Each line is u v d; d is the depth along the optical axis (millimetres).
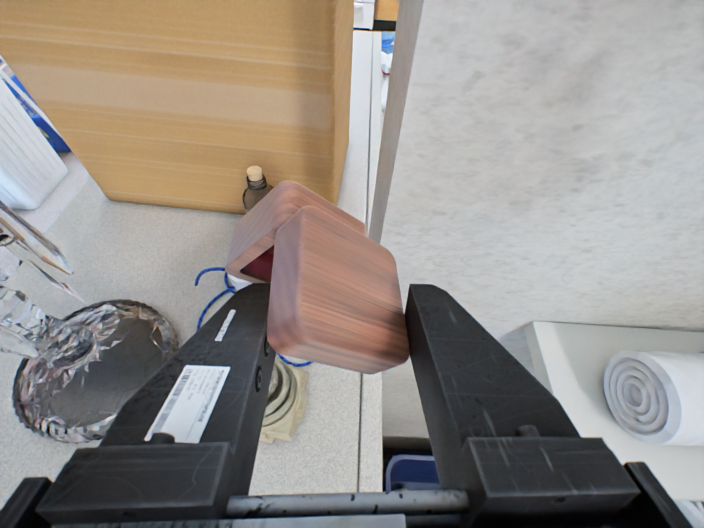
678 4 113
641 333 299
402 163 171
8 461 272
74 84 316
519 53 127
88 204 440
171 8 257
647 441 226
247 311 125
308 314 110
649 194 179
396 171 175
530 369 406
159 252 400
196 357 106
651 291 255
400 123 158
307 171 372
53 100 332
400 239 220
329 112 312
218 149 360
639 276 240
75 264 385
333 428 297
